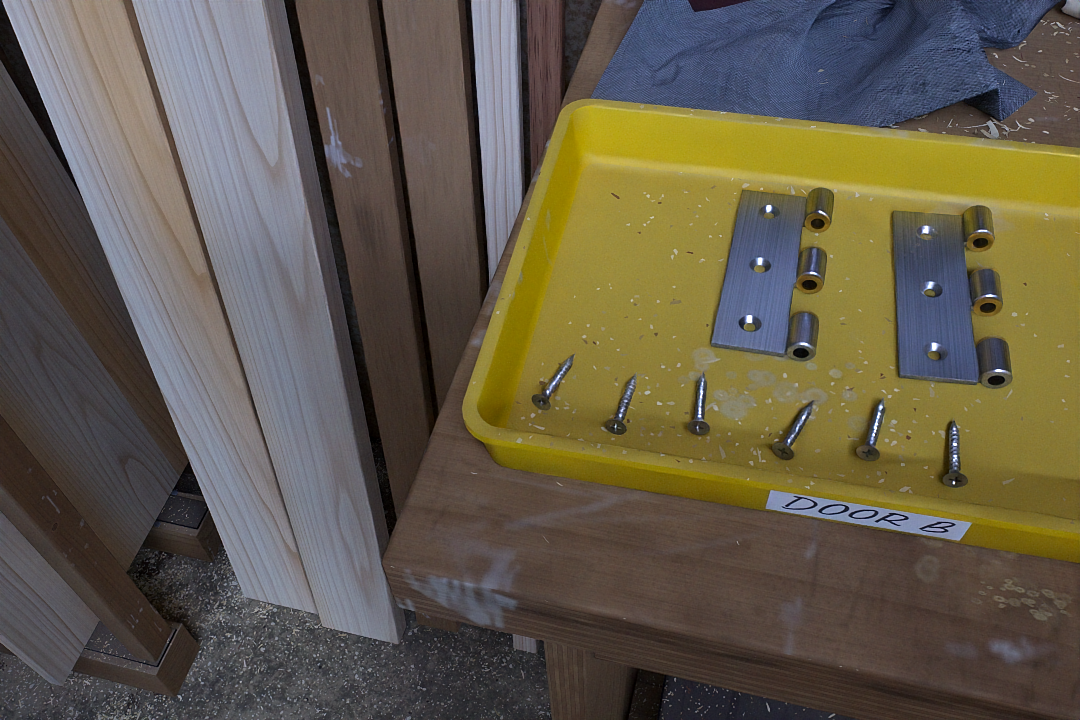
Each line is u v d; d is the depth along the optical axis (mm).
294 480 1105
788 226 474
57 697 1284
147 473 1311
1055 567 369
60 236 1097
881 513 362
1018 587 364
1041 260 460
